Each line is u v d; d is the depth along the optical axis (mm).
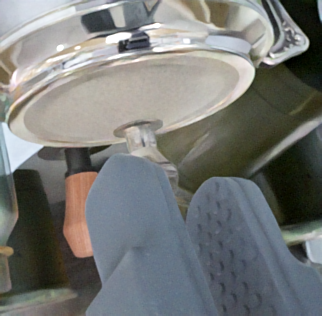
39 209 522
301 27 292
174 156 336
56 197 694
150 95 148
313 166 431
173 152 335
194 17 134
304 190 422
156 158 156
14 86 144
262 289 110
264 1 195
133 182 109
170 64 141
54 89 140
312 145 439
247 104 285
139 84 144
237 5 137
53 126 163
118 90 144
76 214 440
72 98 145
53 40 130
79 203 444
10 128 159
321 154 442
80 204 443
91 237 117
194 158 327
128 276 93
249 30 150
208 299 95
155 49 130
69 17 125
